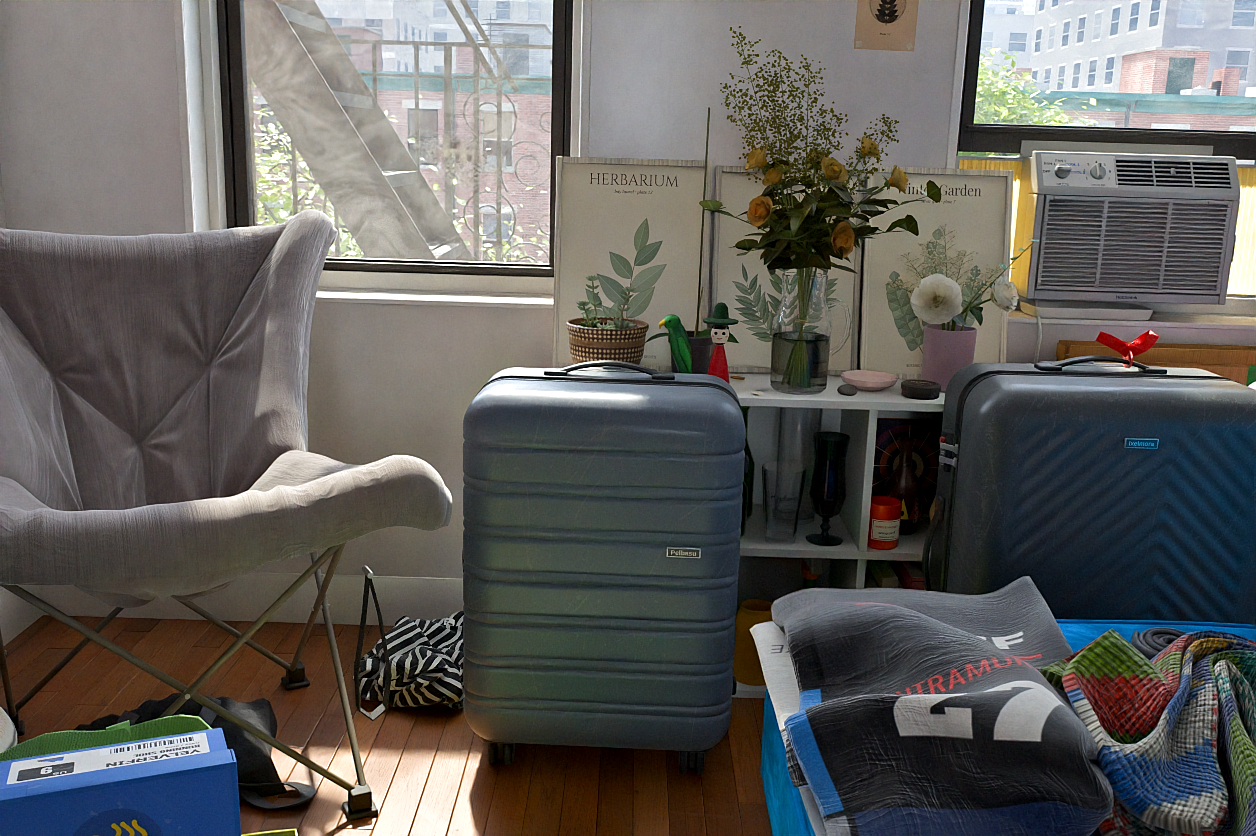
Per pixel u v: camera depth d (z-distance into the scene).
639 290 2.429
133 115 2.414
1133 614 1.979
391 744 2.129
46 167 2.438
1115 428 1.909
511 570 1.923
